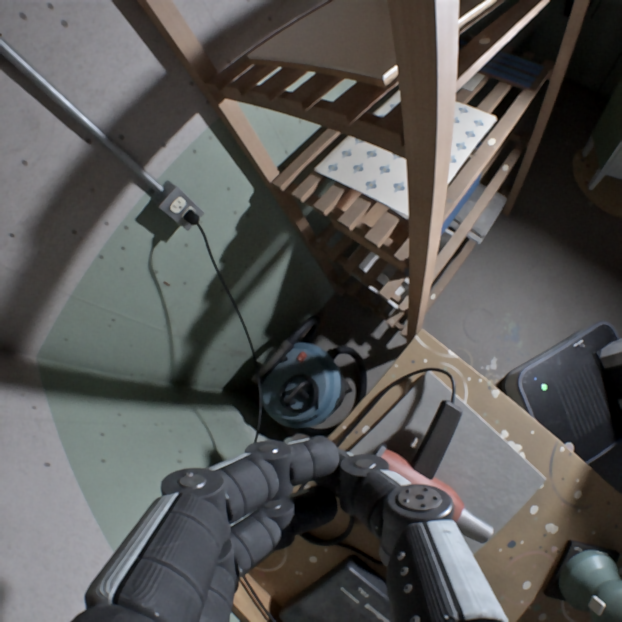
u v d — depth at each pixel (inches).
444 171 11.62
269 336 52.23
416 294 25.60
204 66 16.46
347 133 14.04
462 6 11.84
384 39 12.17
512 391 39.69
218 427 38.43
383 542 3.58
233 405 48.80
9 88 9.53
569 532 12.28
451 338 51.83
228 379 50.64
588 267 46.02
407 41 6.32
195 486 3.32
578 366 34.29
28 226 15.12
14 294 16.48
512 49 26.09
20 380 17.05
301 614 13.77
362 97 11.92
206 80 17.35
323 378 41.63
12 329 17.49
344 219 24.82
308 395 40.78
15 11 7.36
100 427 21.28
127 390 29.18
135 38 12.91
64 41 10.13
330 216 27.43
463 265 55.12
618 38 38.79
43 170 13.99
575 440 31.23
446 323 52.95
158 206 21.07
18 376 17.12
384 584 14.33
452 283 54.80
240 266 35.91
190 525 2.55
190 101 18.94
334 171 26.57
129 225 21.90
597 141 42.99
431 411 18.03
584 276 45.91
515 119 22.89
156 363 34.39
